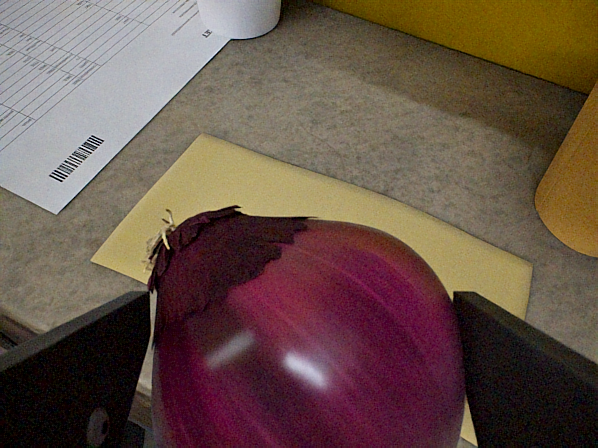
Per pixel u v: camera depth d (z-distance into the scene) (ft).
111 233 0.789
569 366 0.181
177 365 0.286
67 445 0.226
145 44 1.056
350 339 0.255
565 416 0.180
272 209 0.829
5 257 0.754
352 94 1.010
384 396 0.252
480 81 1.057
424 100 1.013
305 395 0.245
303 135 0.936
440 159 0.922
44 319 0.702
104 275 0.747
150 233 0.788
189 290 0.308
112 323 0.276
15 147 0.873
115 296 0.728
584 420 0.167
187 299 0.302
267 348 0.255
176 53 1.045
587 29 0.964
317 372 0.248
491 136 0.965
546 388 0.195
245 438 0.247
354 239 0.308
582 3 0.933
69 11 1.105
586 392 0.166
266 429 0.246
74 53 1.026
